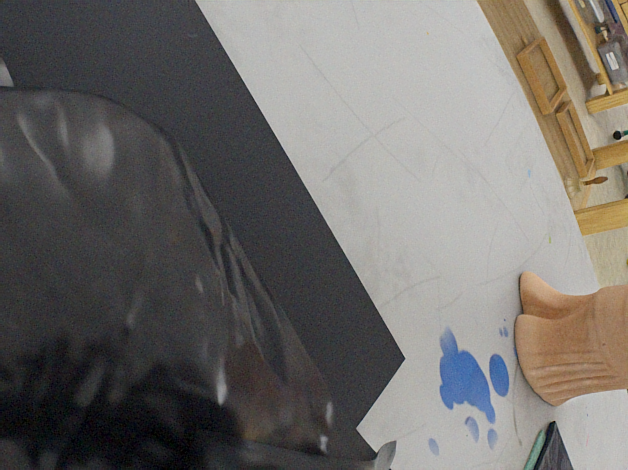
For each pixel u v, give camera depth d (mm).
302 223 195
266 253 181
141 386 120
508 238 311
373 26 257
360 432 199
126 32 158
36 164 102
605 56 2897
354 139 229
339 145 221
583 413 362
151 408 122
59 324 105
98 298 110
